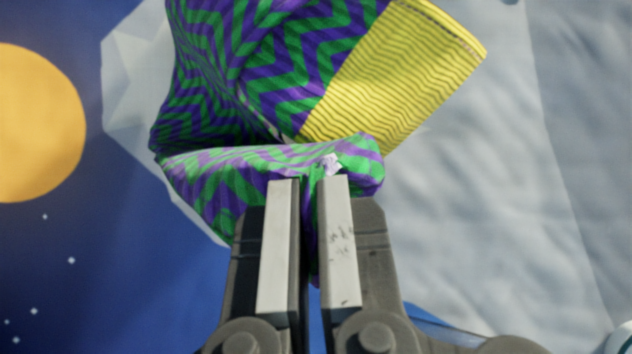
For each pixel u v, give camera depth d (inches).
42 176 10.18
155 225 10.63
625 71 11.58
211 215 4.92
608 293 12.35
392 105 6.79
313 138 6.71
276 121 6.60
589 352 12.51
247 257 3.64
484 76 11.14
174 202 10.61
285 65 6.45
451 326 11.90
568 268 12.10
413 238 11.46
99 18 9.91
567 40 11.28
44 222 10.31
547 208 11.80
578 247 12.06
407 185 11.26
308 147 5.52
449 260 11.66
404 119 7.00
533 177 11.64
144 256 10.69
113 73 10.08
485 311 11.97
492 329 12.06
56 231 10.37
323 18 6.49
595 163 11.80
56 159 10.17
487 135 11.35
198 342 11.12
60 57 9.91
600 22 11.33
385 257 3.48
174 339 11.03
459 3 10.83
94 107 10.13
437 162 11.28
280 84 6.47
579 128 11.62
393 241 11.40
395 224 11.35
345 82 6.63
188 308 10.98
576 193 11.85
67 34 9.87
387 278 3.33
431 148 11.21
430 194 11.36
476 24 10.95
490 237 11.71
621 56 11.51
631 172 11.96
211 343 2.83
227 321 3.18
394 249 11.43
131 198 10.48
